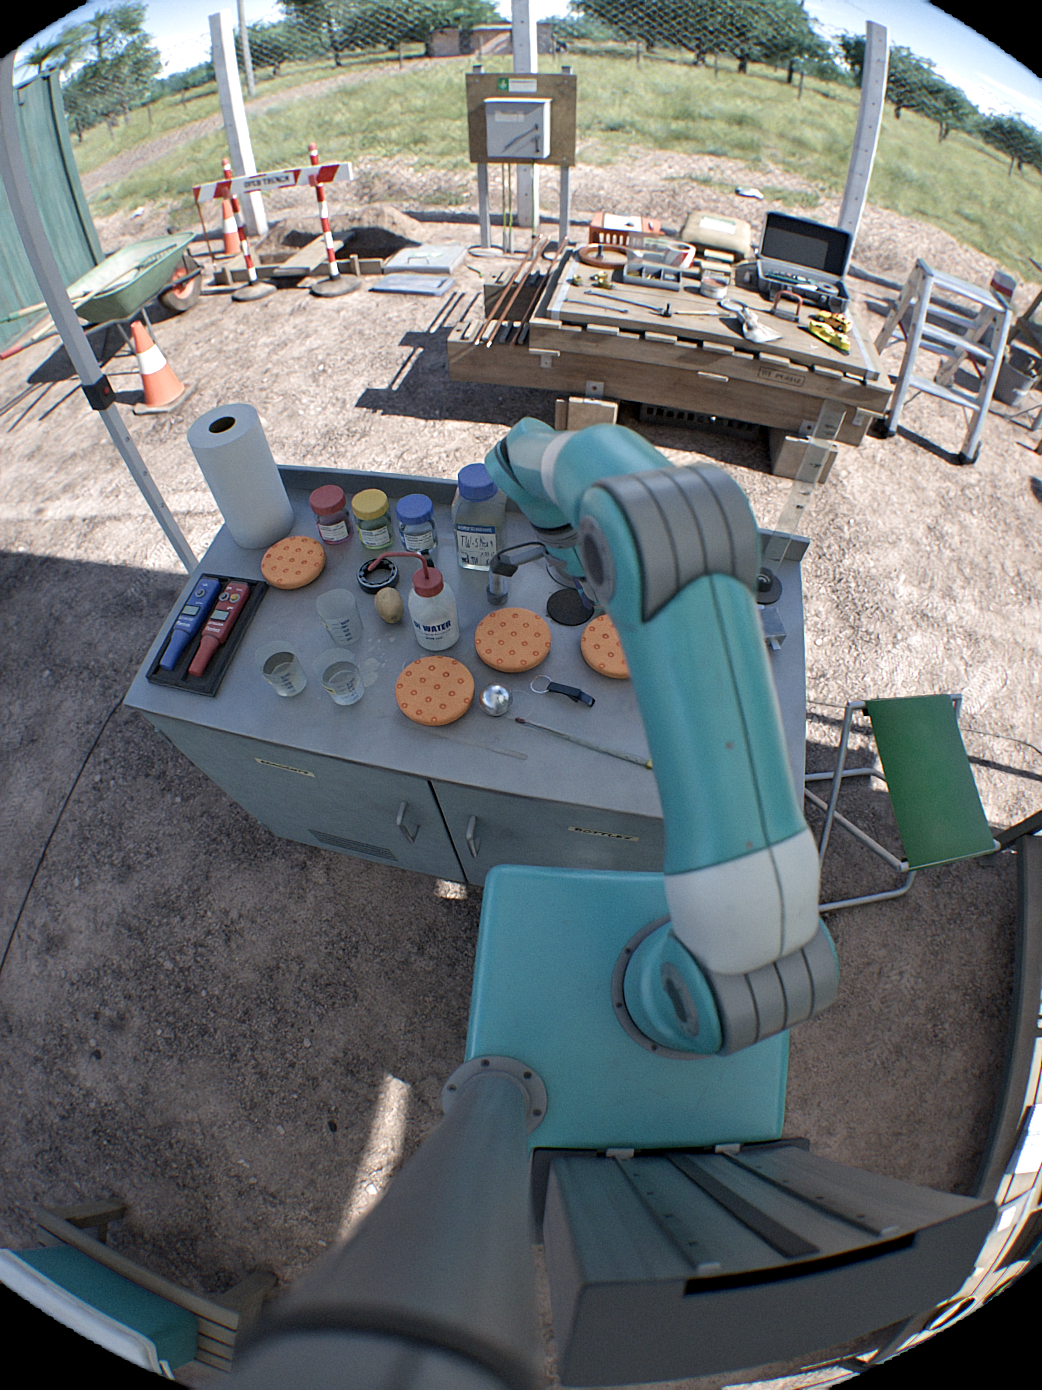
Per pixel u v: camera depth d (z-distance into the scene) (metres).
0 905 1.408
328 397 2.520
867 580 1.960
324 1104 1.202
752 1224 0.237
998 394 2.638
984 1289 0.502
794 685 0.870
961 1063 1.151
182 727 0.912
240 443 0.843
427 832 1.087
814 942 0.357
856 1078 1.180
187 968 1.364
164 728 0.943
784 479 2.213
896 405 2.240
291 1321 0.054
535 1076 0.485
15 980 1.295
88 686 1.796
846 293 1.928
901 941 1.355
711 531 0.320
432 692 0.846
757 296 1.977
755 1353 0.136
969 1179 0.942
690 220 2.942
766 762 0.334
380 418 2.419
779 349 1.782
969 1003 1.238
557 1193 0.346
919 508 2.155
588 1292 0.174
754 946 0.336
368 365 2.644
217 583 0.949
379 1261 0.083
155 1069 1.214
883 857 1.097
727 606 0.327
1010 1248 0.602
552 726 0.846
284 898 1.470
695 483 0.327
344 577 0.984
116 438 1.079
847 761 1.628
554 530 0.636
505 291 2.252
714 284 1.940
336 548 1.017
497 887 0.587
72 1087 1.153
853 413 1.925
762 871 0.329
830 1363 0.592
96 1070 1.191
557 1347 0.179
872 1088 1.159
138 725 1.723
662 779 0.360
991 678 1.751
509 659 0.870
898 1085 1.151
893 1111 1.114
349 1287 0.069
